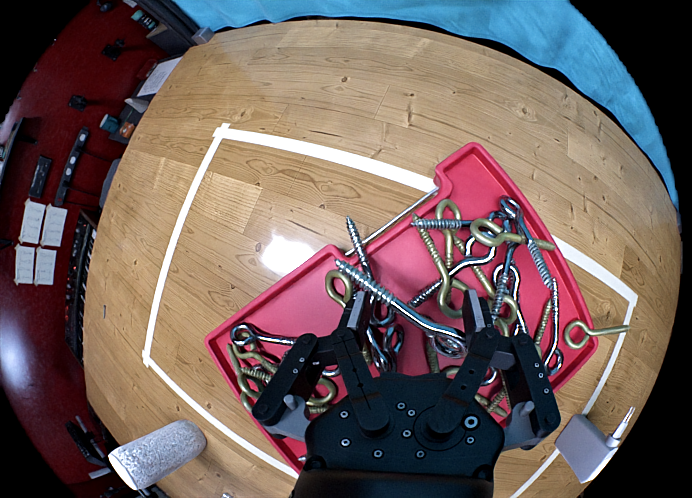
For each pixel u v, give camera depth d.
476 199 0.231
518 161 0.230
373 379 0.100
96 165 0.897
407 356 0.238
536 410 0.065
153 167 0.395
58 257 0.833
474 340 0.120
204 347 0.323
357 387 0.098
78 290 0.805
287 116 0.317
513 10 0.150
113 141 0.930
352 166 0.285
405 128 0.271
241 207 0.322
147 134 0.421
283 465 0.276
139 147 0.424
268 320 0.282
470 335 0.125
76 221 0.899
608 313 0.175
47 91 0.366
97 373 0.436
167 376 0.344
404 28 0.281
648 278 0.142
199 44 0.421
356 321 0.144
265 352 0.280
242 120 0.339
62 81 0.425
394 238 0.252
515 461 0.188
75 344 0.821
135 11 0.504
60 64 0.333
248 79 0.349
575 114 0.199
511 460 0.191
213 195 0.338
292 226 0.299
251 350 0.271
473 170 0.234
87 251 0.809
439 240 0.240
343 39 0.308
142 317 0.369
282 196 0.306
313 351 0.131
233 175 0.331
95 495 0.663
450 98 0.257
